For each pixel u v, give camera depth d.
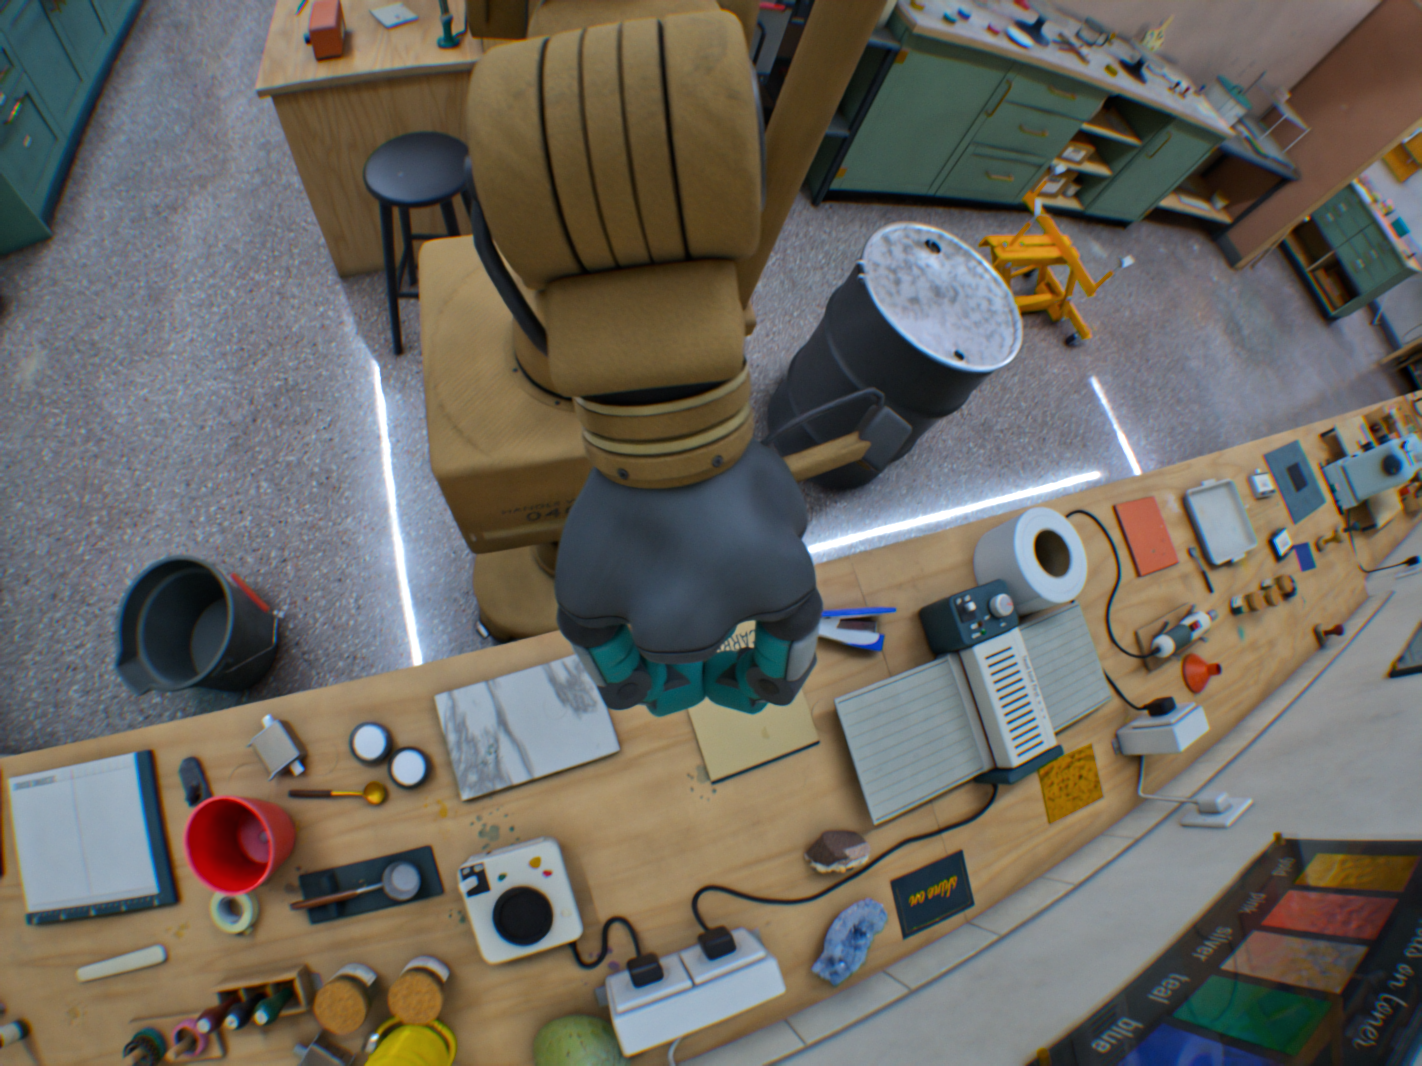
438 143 1.299
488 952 0.564
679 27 0.117
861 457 0.252
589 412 0.179
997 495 2.149
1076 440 2.370
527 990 0.599
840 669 0.820
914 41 1.680
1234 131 2.665
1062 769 0.856
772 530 0.203
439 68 1.239
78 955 0.456
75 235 1.563
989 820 0.801
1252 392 3.024
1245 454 1.277
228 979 0.503
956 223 2.651
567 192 0.129
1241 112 2.386
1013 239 1.901
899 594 0.880
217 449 1.513
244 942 0.530
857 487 1.988
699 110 0.119
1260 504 1.232
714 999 0.539
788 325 2.152
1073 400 2.450
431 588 1.566
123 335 1.521
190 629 1.333
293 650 1.417
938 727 0.787
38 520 1.288
